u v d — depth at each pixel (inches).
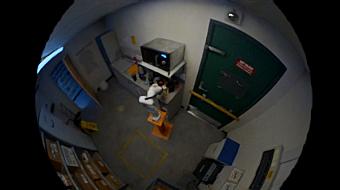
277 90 20.93
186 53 43.91
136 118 84.79
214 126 81.40
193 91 62.65
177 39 39.94
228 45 28.42
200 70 46.76
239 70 32.94
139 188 46.33
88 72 73.71
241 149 38.02
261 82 27.47
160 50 35.09
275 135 16.96
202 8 20.86
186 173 57.85
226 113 54.55
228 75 38.59
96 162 43.59
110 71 105.31
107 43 60.89
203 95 60.53
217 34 27.78
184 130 79.93
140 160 62.94
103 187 23.27
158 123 49.25
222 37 27.45
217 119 71.57
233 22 17.97
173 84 62.04
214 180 36.73
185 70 53.34
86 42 51.73
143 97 35.81
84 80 73.13
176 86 57.92
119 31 56.80
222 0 13.55
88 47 58.30
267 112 30.12
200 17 24.81
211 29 26.65
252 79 30.55
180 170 59.59
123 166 57.20
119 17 42.37
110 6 16.10
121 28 52.49
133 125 80.66
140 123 82.24
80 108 80.76
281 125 15.39
